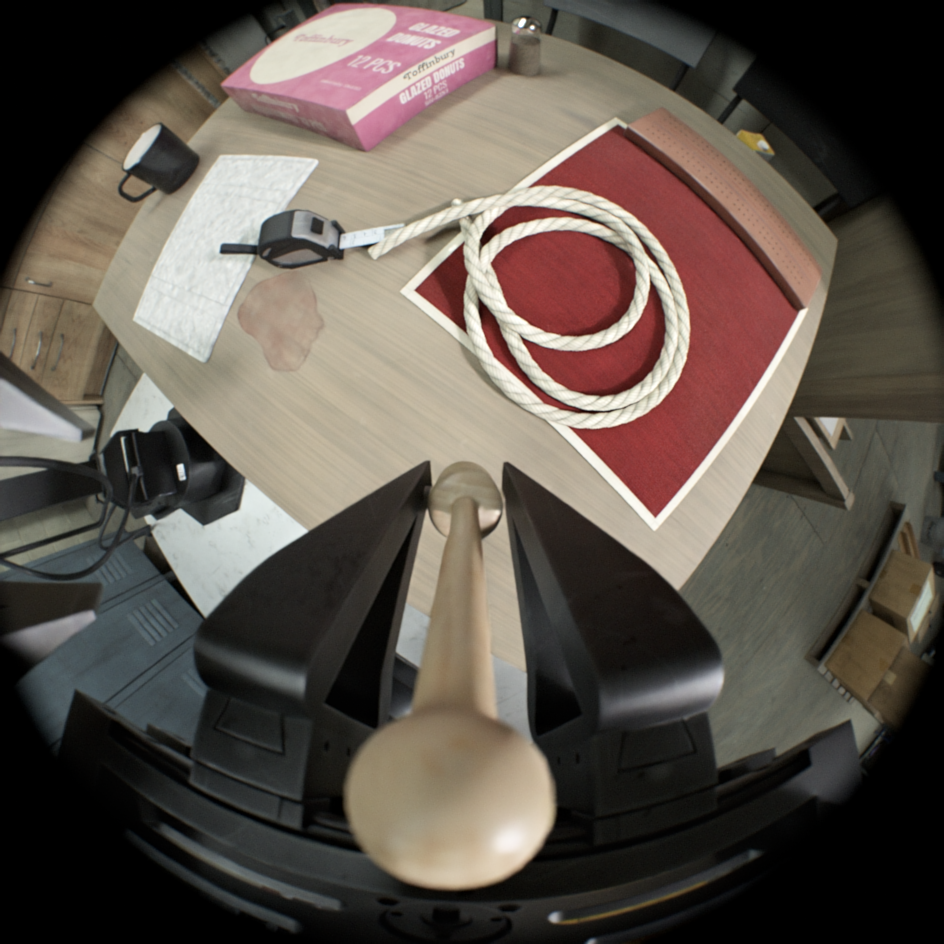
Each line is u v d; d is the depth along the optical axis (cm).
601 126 23.1
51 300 55.6
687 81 38.6
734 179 21.1
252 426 29.7
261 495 44.9
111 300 29.1
